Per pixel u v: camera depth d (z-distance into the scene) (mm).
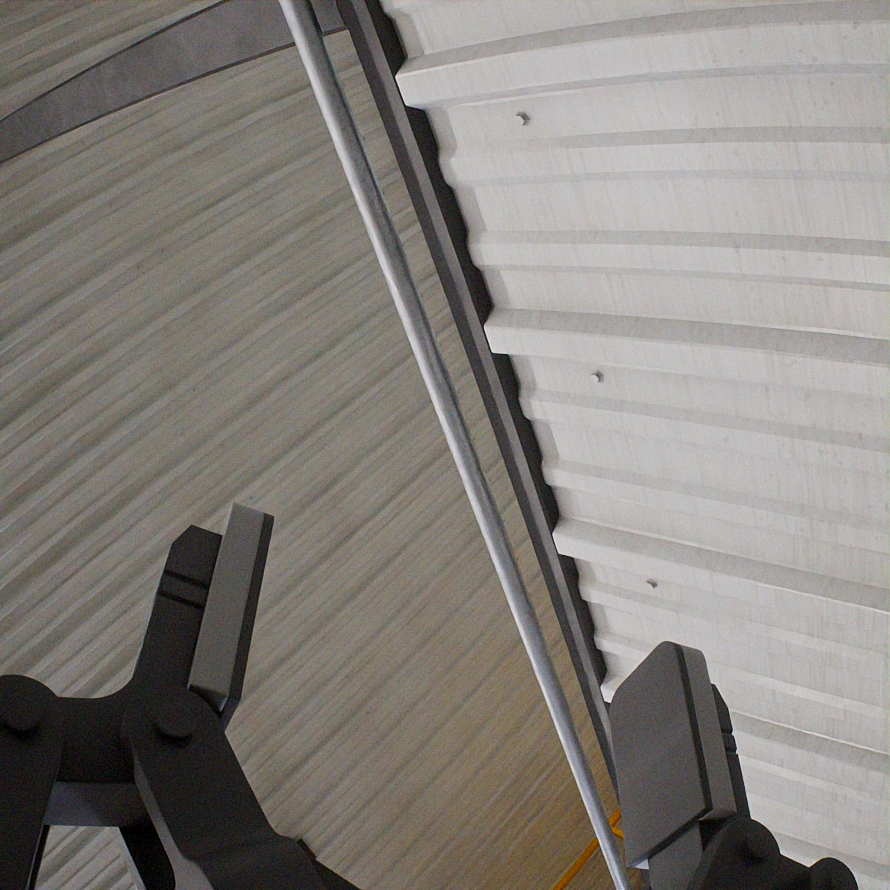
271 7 834
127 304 3186
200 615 123
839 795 985
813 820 1052
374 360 4082
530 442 987
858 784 959
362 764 4350
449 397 972
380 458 4193
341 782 4271
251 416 3635
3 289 2815
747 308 713
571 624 1124
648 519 948
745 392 766
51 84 2791
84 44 2845
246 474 3681
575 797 5880
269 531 135
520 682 5205
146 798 96
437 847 4893
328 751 4204
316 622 4051
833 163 576
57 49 2772
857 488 737
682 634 1022
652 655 161
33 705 93
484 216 847
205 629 116
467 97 752
